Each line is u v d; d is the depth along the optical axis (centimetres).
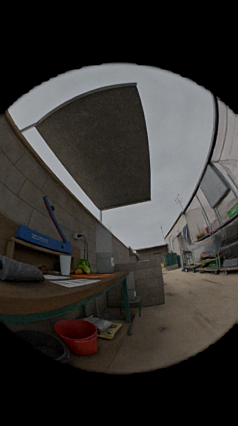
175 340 22.7
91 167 137.2
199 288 123.9
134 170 150.0
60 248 70.0
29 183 57.9
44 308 8.5
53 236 82.1
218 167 144.1
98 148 109.5
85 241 139.8
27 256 46.5
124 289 81.1
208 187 208.2
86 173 146.2
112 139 99.4
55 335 21.6
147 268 160.2
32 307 6.4
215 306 40.3
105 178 161.3
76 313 68.4
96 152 114.9
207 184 208.9
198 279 181.1
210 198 211.7
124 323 59.8
